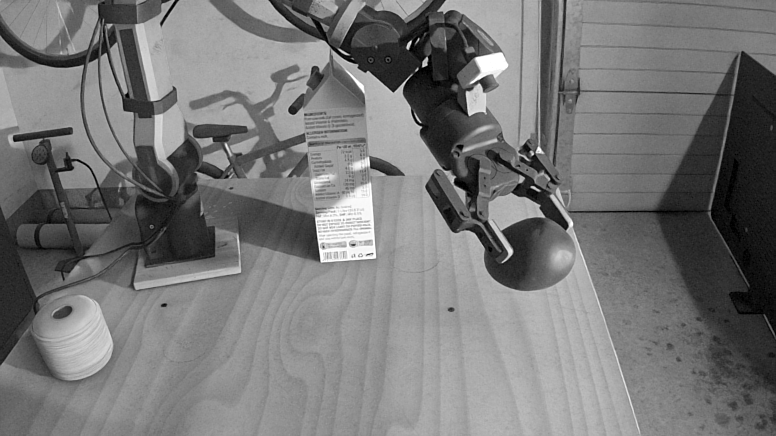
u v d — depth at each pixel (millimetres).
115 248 851
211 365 637
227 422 567
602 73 2209
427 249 809
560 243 563
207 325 695
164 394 600
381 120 2443
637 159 2376
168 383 614
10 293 1907
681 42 2114
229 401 591
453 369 616
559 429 537
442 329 670
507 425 547
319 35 1932
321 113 691
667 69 2173
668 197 2452
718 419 1526
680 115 2263
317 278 766
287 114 2457
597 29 2125
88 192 2728
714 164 2355
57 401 589
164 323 700
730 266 2132
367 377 613
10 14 2287
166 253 791
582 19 2111
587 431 532
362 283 752
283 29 2276
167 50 2345
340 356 642
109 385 611
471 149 607
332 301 724
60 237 2426
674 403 1600
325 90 685
